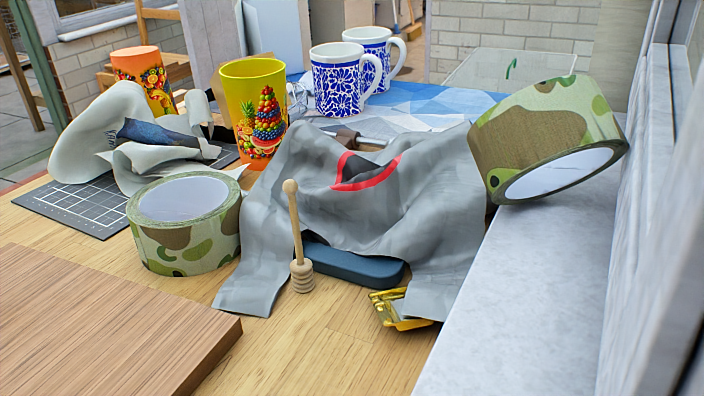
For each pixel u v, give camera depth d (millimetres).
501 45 2600
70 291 442
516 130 368
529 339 314
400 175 485
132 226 470
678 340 133
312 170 532
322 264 467
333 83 765
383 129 751
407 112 799
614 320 228
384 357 388
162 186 525
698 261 121
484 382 288
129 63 683
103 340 391
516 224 420
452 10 2626
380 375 373
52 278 459
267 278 468
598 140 350
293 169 543
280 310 436
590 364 296
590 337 313
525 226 417
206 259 478
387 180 477
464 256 474
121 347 384
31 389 355
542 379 288
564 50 2477
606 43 584
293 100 872
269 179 545
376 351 393
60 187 638
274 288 448
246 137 633
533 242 398
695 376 133
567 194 456
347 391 363
